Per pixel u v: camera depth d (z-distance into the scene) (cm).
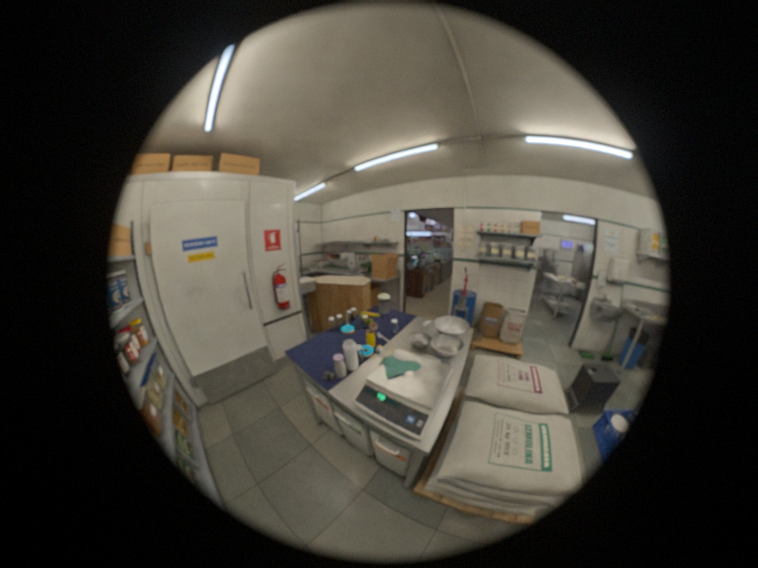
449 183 237.3
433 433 45.5
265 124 83.7
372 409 53.7
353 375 76.9
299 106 75.8
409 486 58.9
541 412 56.2
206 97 30.5
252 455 64.2
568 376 121.9
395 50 39.1
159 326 61.5
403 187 282.8
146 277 51.5
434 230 985.4
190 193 74.7
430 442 42.0
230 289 118.9
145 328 48.9
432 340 97.6
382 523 37.3
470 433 54.3
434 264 508.6
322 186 276.4
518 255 186.4
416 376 64.3
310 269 385.0
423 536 27.4
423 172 225.9
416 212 427.5
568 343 178.2
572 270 381.5
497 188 198.8
